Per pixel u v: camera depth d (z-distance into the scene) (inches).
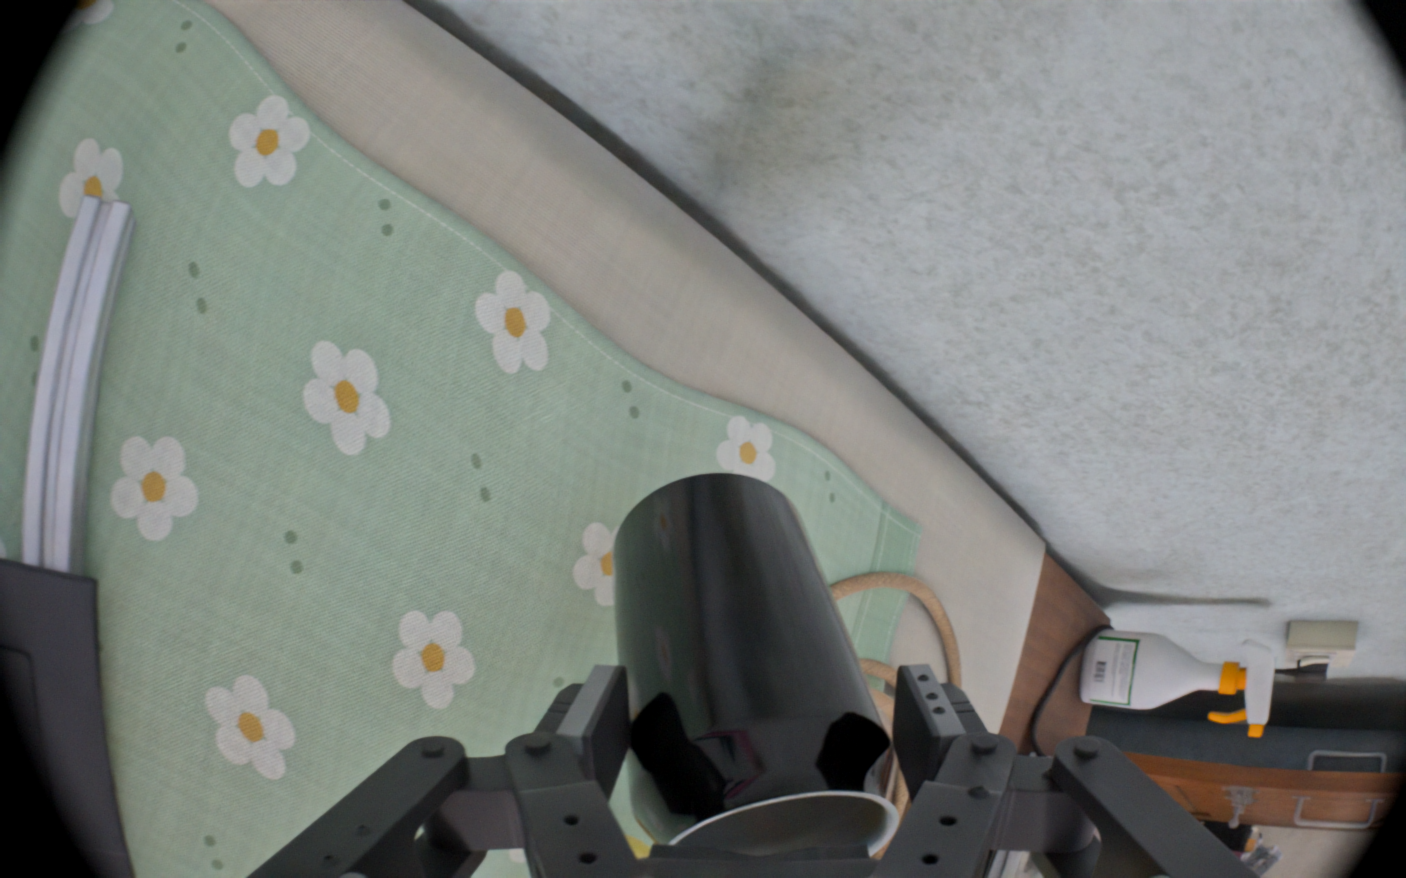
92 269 5.17
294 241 7.63
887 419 15.49
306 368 7.76
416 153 8.82
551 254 10.25
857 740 5.43
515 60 10.17
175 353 6.54
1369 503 11.59
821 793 4.87
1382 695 27.07
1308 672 20.34
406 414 8.67
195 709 6.31
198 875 5.74
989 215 10.06
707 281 12.24
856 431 14.66
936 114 8.63
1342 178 5.80
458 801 3.94
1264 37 4.96
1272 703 38.34
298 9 7.38
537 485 9.91
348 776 7.60
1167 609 25.07
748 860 3.24
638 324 11.24
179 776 5.95
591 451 10.52
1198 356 10.68
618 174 11.23
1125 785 3.33
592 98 10.64
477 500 9.29
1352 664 23.36
